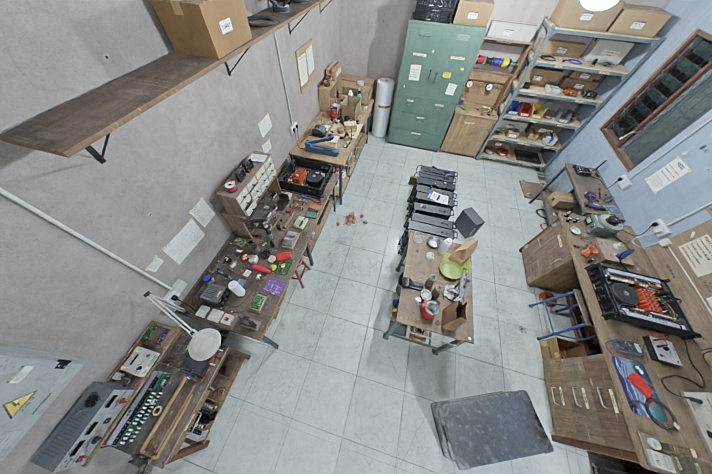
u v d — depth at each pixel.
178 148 1.563
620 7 2.623
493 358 2.488
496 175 4.269
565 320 2.752
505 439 1.841
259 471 1.932
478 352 2.517
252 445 2.024
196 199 1.811
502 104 3.969
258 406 2.183
